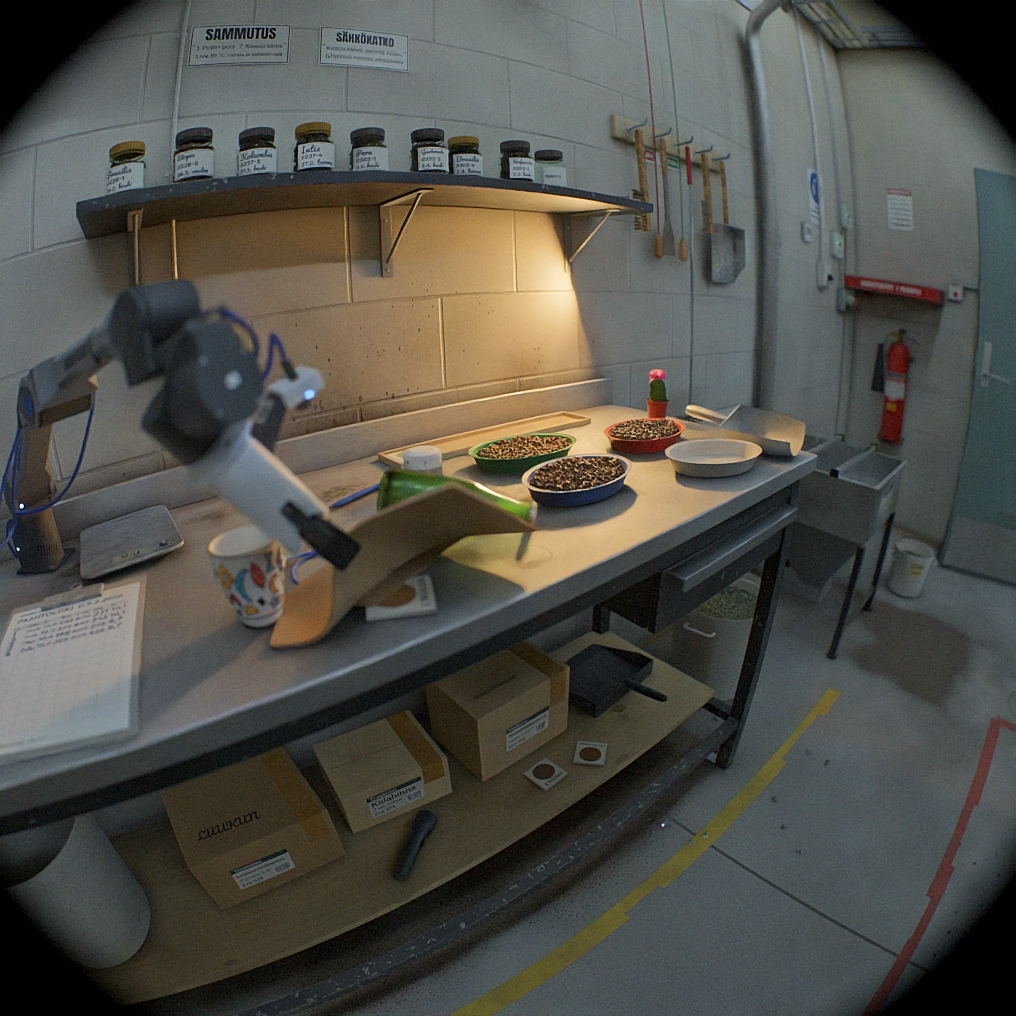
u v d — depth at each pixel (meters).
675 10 1.213
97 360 0.374
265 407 0.424
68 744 0.340
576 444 1.114
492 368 1.234
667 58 1.259
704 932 0.899
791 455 0.981
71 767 0.322
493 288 1.171
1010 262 1.544
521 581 0.619
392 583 0.595
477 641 0.567
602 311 1.390
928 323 2.241
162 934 0.672
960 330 2.091
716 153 1.482
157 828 0.922
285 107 0.766
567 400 1.366
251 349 0.898
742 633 1.500
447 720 1.183
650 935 0.916
